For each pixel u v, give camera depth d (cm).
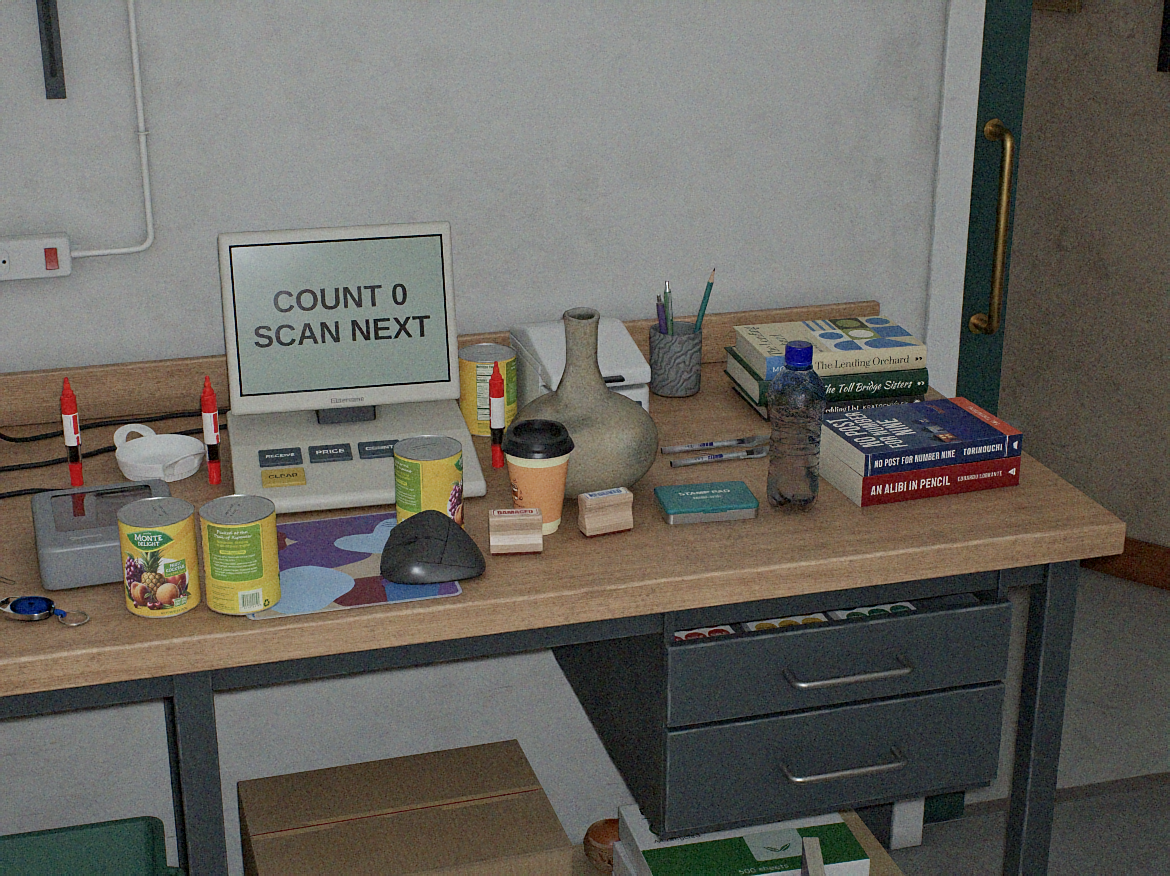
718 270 258.5
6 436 225.9
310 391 218.0
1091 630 378.5
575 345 206.1
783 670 202.0
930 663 207.4
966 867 297.4
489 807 235.6
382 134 238.5
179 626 180.3
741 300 261.2
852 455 209.7
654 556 196.2
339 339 217.9
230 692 260.1
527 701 274.3
